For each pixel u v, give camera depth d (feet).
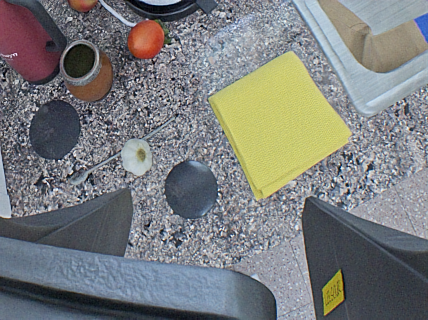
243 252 1.535
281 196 1.564
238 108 1.755
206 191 1.682
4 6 1.792
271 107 1.714
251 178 1.615
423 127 1.383
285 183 1.552
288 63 1.742
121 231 0.416
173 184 1.758
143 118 1.996
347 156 1.502
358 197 1.413
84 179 1.966
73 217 0.306
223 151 1.758
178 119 1.917
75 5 2.336
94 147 2.040
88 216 0.323
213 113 1.854
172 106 1.959
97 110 2.125
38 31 2.057
